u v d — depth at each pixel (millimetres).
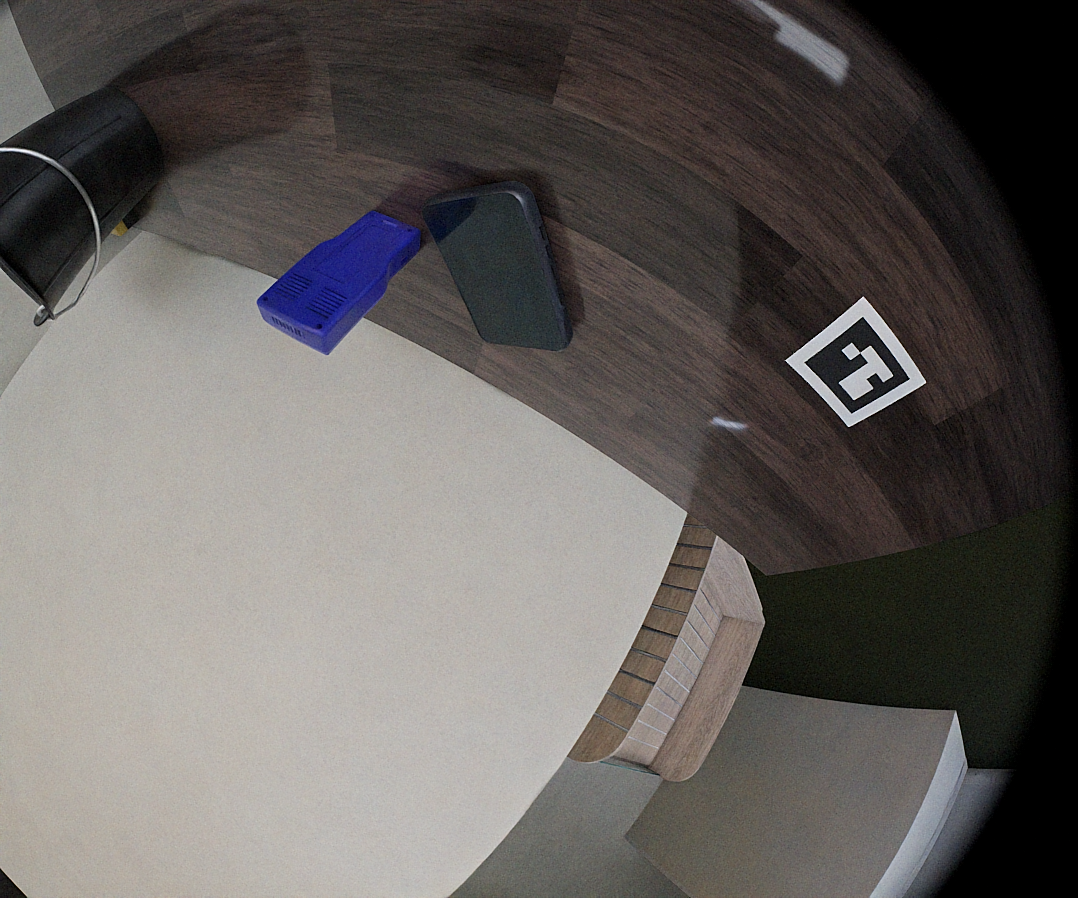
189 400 642
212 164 331
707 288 205
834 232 103
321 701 535
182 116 259
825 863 876
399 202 294
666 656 1161
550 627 582
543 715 545
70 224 276
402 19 123
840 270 118
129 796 450
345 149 257
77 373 646
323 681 543
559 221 235
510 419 665
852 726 1627
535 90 147
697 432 329
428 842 479
